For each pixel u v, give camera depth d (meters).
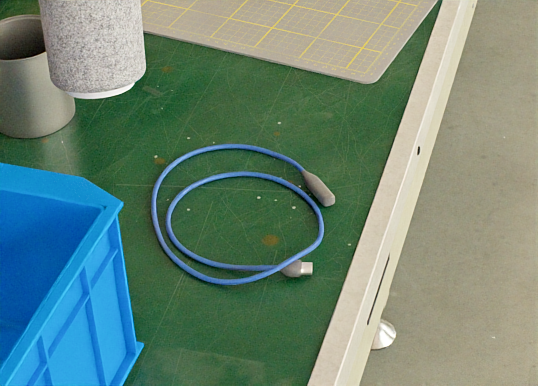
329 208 1.057
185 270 1.001
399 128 1.141
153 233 1.040
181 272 1.001
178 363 0.922
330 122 1.155
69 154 1.132
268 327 0.948
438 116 1.423
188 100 1.193
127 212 1.063
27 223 0.870
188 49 1.265
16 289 0.917
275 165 1.107
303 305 0.966
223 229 1.041
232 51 1.255
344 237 1.027
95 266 0.833
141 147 1.136
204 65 1.240
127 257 1.018
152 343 0.939
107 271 0.855
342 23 1.288
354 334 0.944
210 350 0.931
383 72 1.217
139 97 1.200
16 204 0.862
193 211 1.061
